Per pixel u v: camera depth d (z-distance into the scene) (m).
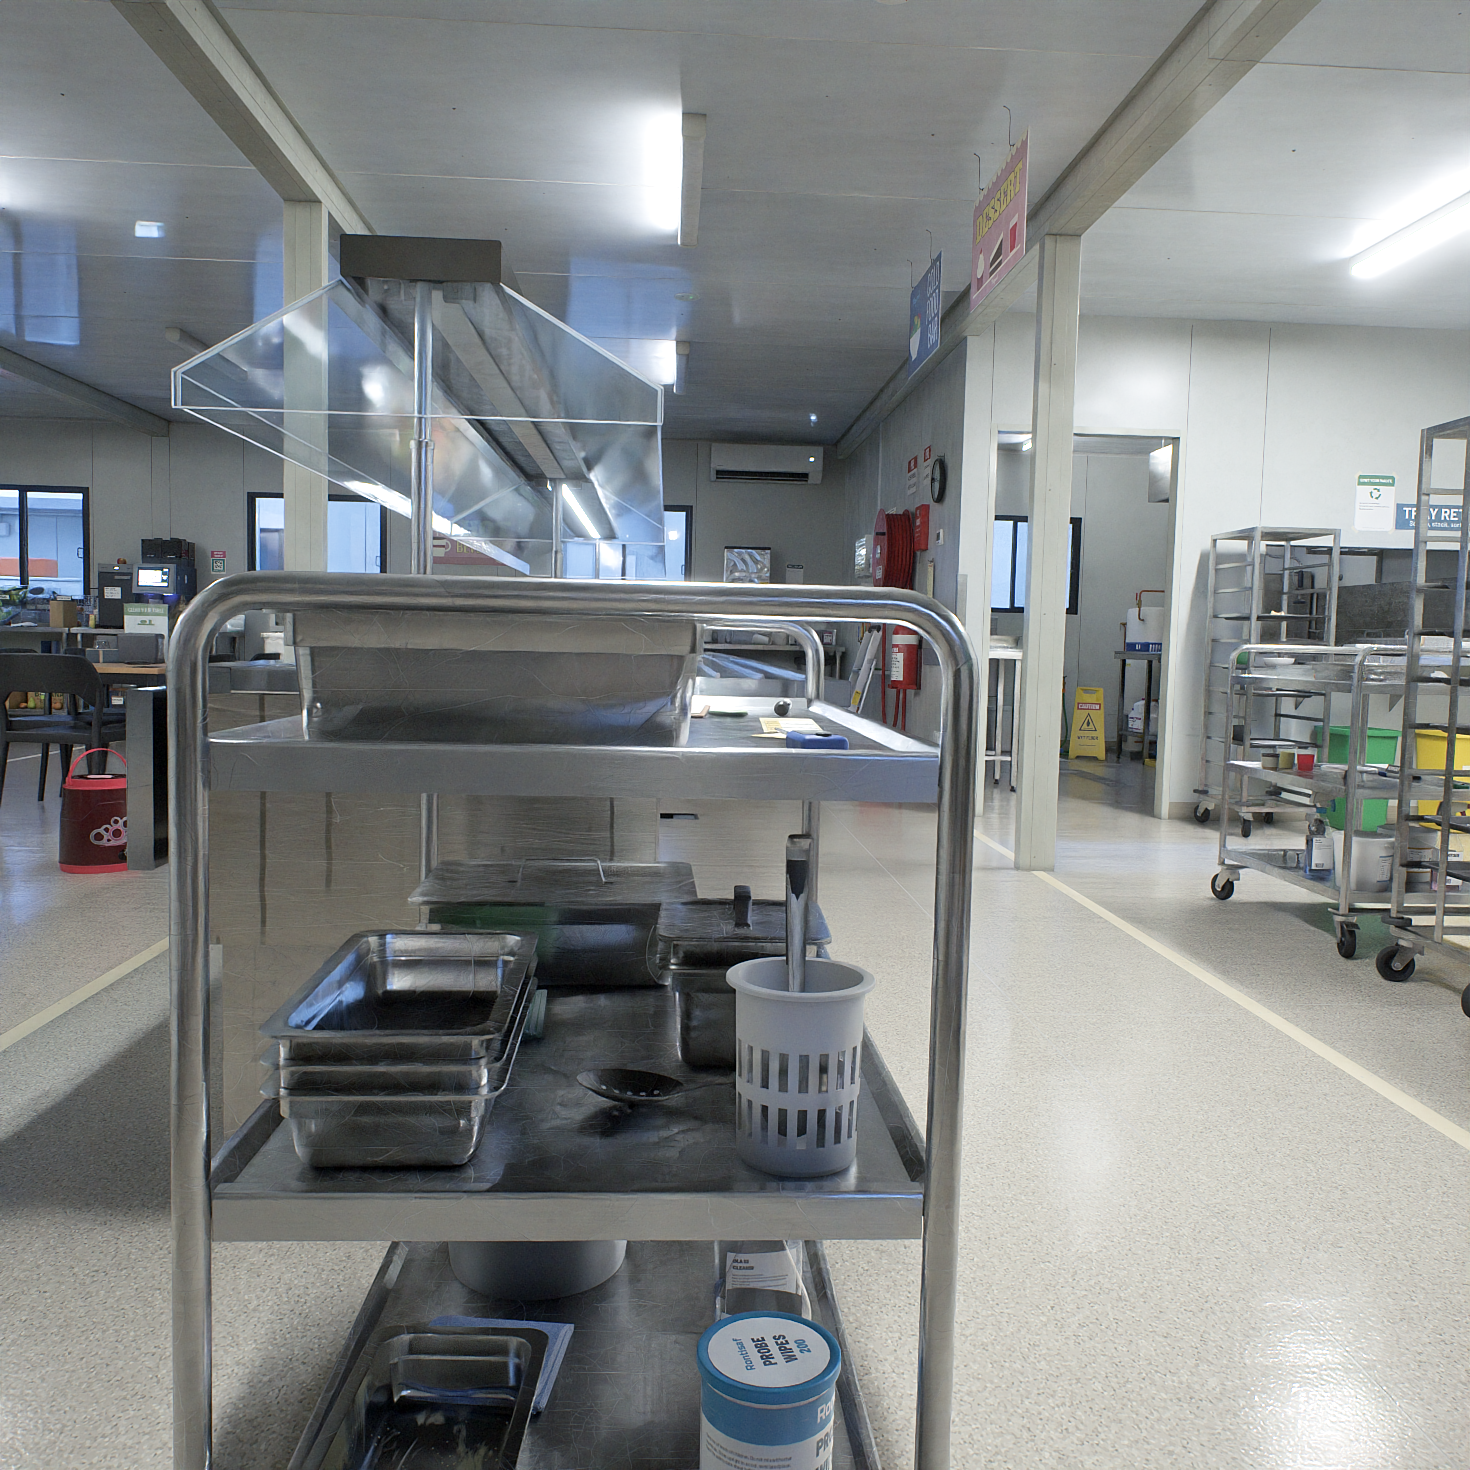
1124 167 4.225
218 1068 2.579
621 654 0.889
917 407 7.851
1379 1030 3.041
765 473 10.863
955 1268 0.864
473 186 4.931
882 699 8.276
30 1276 1.737
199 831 0.814
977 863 5.267
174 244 5.767
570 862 1.617
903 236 5.401
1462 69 3.752
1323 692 6.803
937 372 7.278
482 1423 1.181
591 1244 1.426
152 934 3.695
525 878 1.514
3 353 8.021
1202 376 6.641
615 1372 1.276
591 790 0.836
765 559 10.827
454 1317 1.348
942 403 7.126
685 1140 0.979
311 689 0.878
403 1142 0.906
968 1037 2.907
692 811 6.663
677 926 1.161
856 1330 1.651
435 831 1.654
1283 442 6.691
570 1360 1.295
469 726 0.889
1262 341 6.645
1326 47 3.637
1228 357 6.641
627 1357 1.303
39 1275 1.740
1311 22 3.495
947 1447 0.872
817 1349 0.995
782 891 4.569
